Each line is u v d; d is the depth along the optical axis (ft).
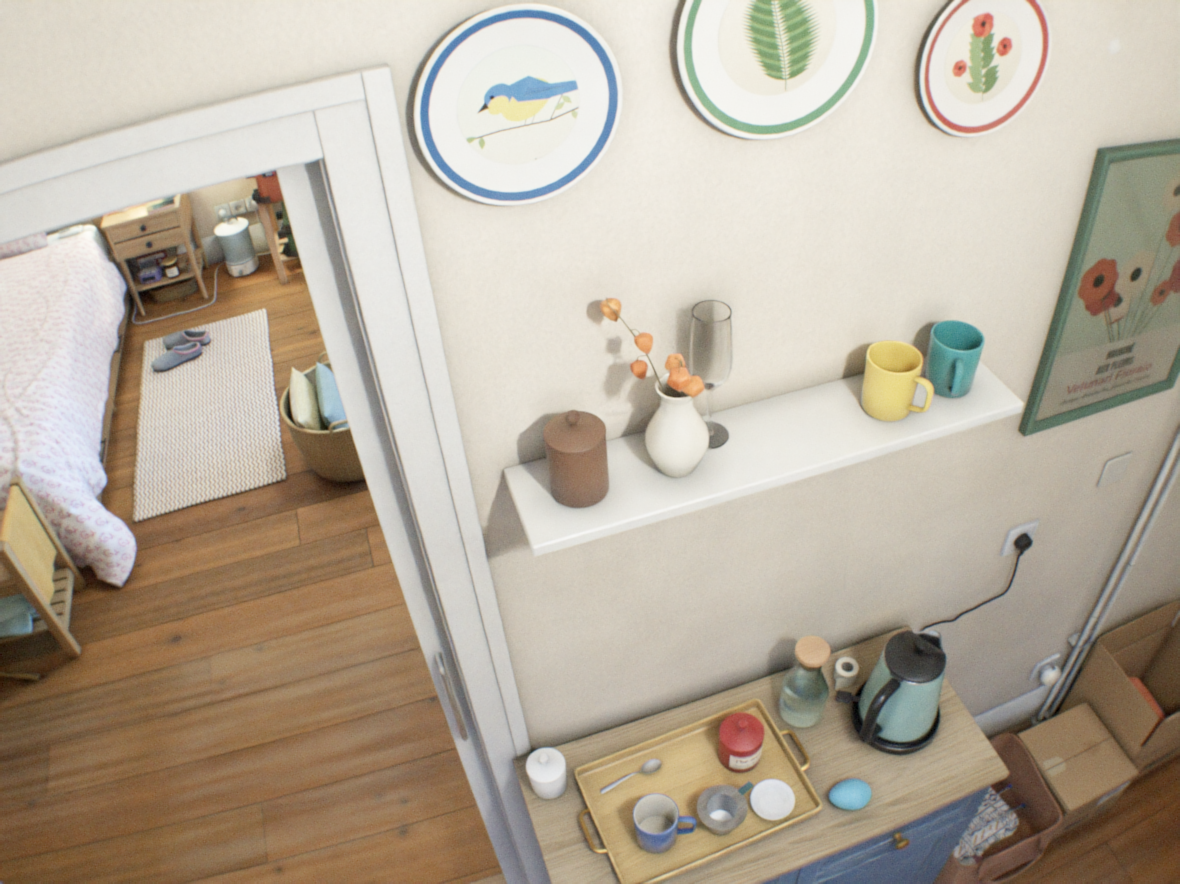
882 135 3.753
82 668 9.676
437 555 4.415
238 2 2.616
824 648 5.465
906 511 5.589
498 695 5.323
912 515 5.641
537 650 5.224
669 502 4.029
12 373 11.017
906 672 5.281
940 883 7.313
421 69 2.969
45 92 2.553
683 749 5.761
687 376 3.470
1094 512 6.520
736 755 5.457
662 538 4.951
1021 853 7.320
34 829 8.135
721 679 6.116
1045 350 5.021
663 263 3.817
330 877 7.876
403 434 3.886
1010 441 5.511
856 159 3.791
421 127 3.029
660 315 3.987
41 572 9.339
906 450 5.193
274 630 10.055
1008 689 8.112
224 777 8.660
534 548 3.878
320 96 2.859
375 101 2.935
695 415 3.968
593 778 5.637
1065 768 7.509
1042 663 7.952
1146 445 6.189
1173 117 4.227
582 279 3.736
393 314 3.502
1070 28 3.681
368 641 9.909
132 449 12.533
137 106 2.702
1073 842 7.689
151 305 15.467
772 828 5.235
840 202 3.911
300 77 2.843
